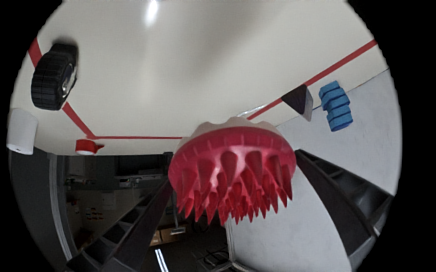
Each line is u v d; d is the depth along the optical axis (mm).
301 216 436
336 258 200
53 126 218
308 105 277
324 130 388
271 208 602
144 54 146
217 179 58
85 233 1600
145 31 112
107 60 132
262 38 140
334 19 65
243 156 52
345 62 145
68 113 203
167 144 633
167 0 80
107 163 2589
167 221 2875
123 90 206
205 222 3347
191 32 128
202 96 282
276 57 177
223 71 211
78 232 1457
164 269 1517
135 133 424
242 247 763
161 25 110
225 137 51
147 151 716
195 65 189
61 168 677
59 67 65
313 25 96
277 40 141
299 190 469
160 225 2754
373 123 182
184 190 54
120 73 165
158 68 180
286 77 231
